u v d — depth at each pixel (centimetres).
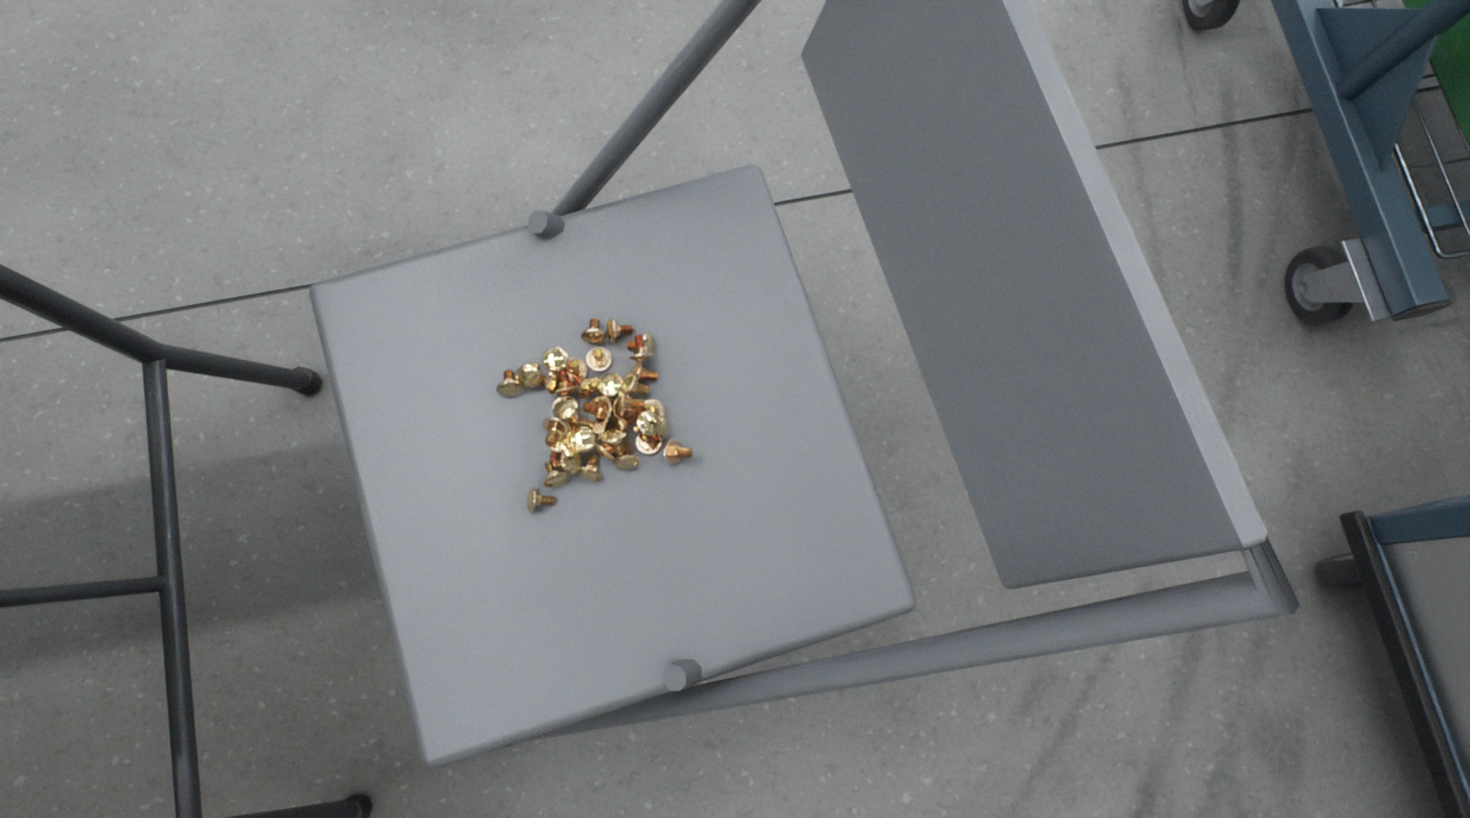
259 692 109.7
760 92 130.0
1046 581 52.0
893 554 71.9
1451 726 93.6
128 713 108.6
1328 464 120.6
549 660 69.1
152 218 122.6
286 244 122.4
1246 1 136.2
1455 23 95.8
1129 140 130.5
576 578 70.5
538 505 70.7
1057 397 47.0
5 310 119.1
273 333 119.6
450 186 125.1
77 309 75.4
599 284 76.0
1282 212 128.6
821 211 126.2
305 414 117.4
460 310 75.0
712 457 73.1
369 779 107.9
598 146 127.2
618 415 72.6
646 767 109.3
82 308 76.2
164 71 127.5
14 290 68.8
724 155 127.6
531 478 72.1
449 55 129.6
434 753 67.3
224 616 111.5
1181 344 40.1
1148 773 111.1
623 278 76.2
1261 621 115.7
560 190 125.5
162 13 129.5
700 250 77.0
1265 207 128.7
